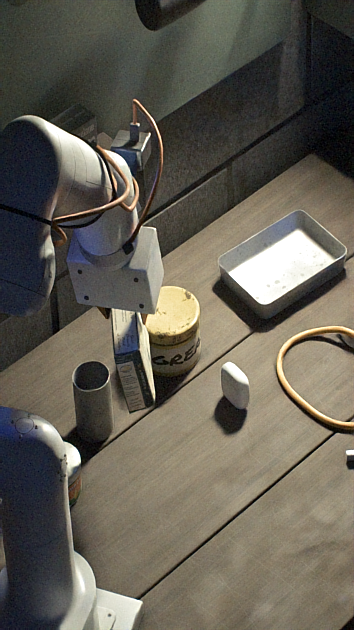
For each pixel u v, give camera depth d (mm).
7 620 1786
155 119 2255
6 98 2042
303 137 2544
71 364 2220
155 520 2010
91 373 2114
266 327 2251
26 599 1765
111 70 2157
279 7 2355
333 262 2293
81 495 2047
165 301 2201
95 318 2284
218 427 2118
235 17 2294
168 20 2094
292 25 2421
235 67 2335
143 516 2016
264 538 1979
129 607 1891
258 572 1942
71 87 2116
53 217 1648
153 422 2132
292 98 2486
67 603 1785
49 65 2074
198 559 1962
